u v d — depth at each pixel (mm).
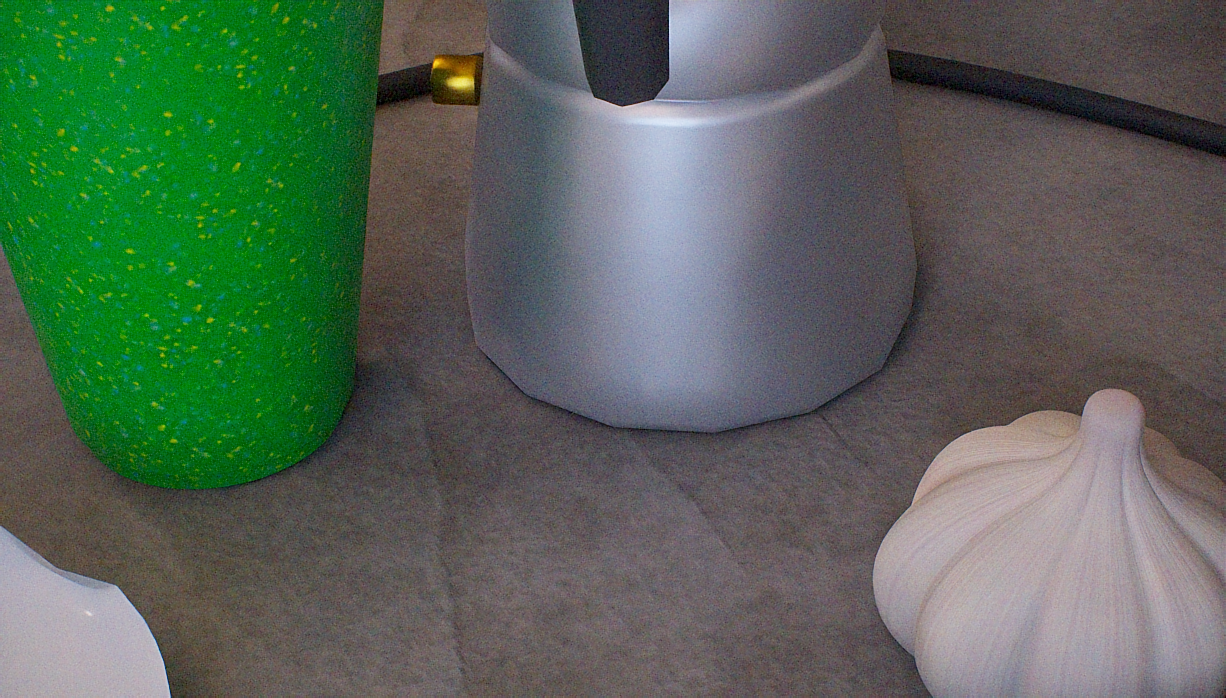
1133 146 496
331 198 384
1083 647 328
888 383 429
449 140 507
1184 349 435
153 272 375
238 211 371
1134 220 472
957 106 512
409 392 431
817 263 407
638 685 366
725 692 364
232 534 399
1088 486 334
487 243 423
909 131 504
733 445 415
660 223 398
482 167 420
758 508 401
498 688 366
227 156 364
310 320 395
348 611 382
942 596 340
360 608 382
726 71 386
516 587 386
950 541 343
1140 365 431
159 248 372
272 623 380
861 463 410
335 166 381
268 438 404
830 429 418
